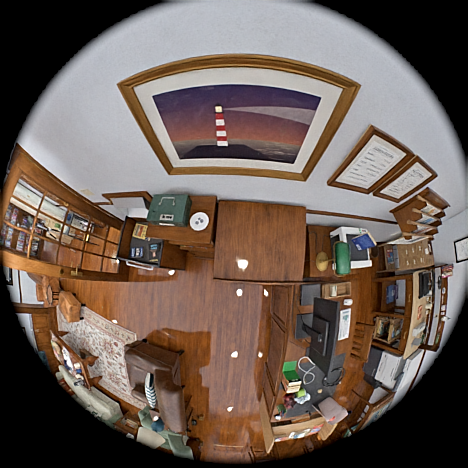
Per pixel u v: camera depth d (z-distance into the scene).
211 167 0.649
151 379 0.845
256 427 0.880
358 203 0.845
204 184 0.841
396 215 0.787
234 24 0.117
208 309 1.703
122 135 0.441
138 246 1.370
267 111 0.366
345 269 0.796
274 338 1.301
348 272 0.790
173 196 0.817
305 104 0.315
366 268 1.819
